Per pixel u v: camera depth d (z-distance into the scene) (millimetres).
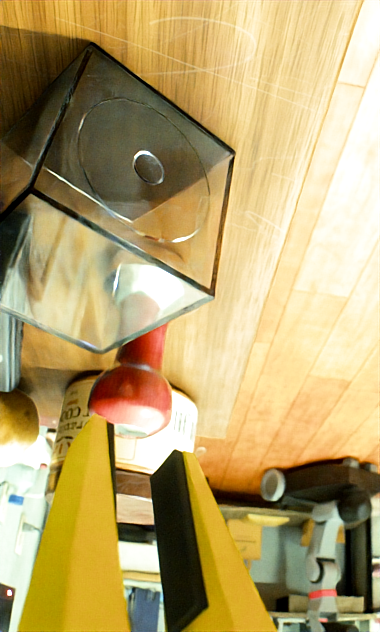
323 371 2432
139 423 275
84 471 78
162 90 230
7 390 439
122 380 276
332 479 3320
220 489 4093
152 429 282
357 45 1180
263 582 4033
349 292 1937
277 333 2167
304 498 3579
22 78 223
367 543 3816
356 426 2972
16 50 212
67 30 206
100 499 75
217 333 394
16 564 1536
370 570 3714
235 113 241
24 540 1618
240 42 213
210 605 75
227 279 341
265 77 226
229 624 70
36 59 216
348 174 1489
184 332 393
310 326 2123
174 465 98
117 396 271
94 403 273
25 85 226
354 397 2658
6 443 437
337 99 1295
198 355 421
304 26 207
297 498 3559
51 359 433
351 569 4236
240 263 328
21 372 455
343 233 1685
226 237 309
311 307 2015
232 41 212
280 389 2588
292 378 2491
